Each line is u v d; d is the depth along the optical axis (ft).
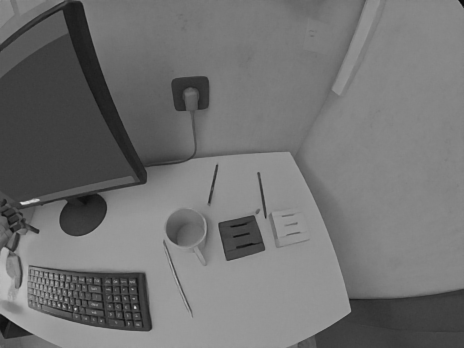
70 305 0.621
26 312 0.435
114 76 0.761
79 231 1.007
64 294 0.651
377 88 0.630
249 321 0.790
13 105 0.241
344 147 1.093
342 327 1.107
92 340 0.548
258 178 1.443
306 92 1.116
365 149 0.876
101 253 0.968
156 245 1.067
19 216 0.575
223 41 0.735
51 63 0.240
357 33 0.531
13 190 0.536
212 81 0.975
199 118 1.236
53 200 0.799
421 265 0.378
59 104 0.370
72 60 0.277
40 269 0.696
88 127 0.513
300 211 1.194
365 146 0.871
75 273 0.780
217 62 0.856
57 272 0.738
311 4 0.486
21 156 0.421
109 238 1.048
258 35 0.711
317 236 1.152
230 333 0.739
